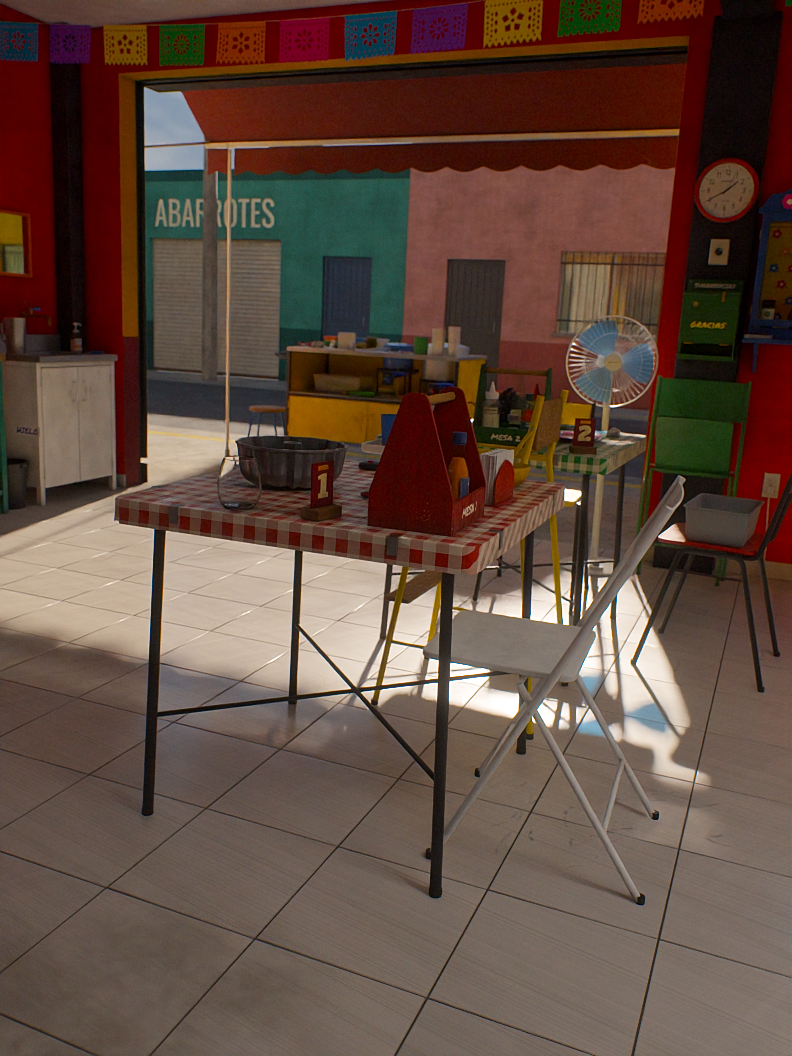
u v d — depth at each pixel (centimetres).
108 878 186.0
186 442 800.4
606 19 395.3
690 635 354.1
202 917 175.6
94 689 277.7
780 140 409.6
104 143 547.4
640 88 521.2
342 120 603.8
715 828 216.4
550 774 238.6
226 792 222.1
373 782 229.8
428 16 418.8
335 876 190.5
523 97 548.4
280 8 486.9
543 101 546.9
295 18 487.2
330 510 181.8
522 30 407.3
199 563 420.5
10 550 426.7
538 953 170.2
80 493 562.7
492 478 201.5
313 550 176.0
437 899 184.6
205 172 1451.4
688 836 212.3
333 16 433.6
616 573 213.3
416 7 461.5
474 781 232.9
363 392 669.9
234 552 442.8
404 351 653.5
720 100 406.2
